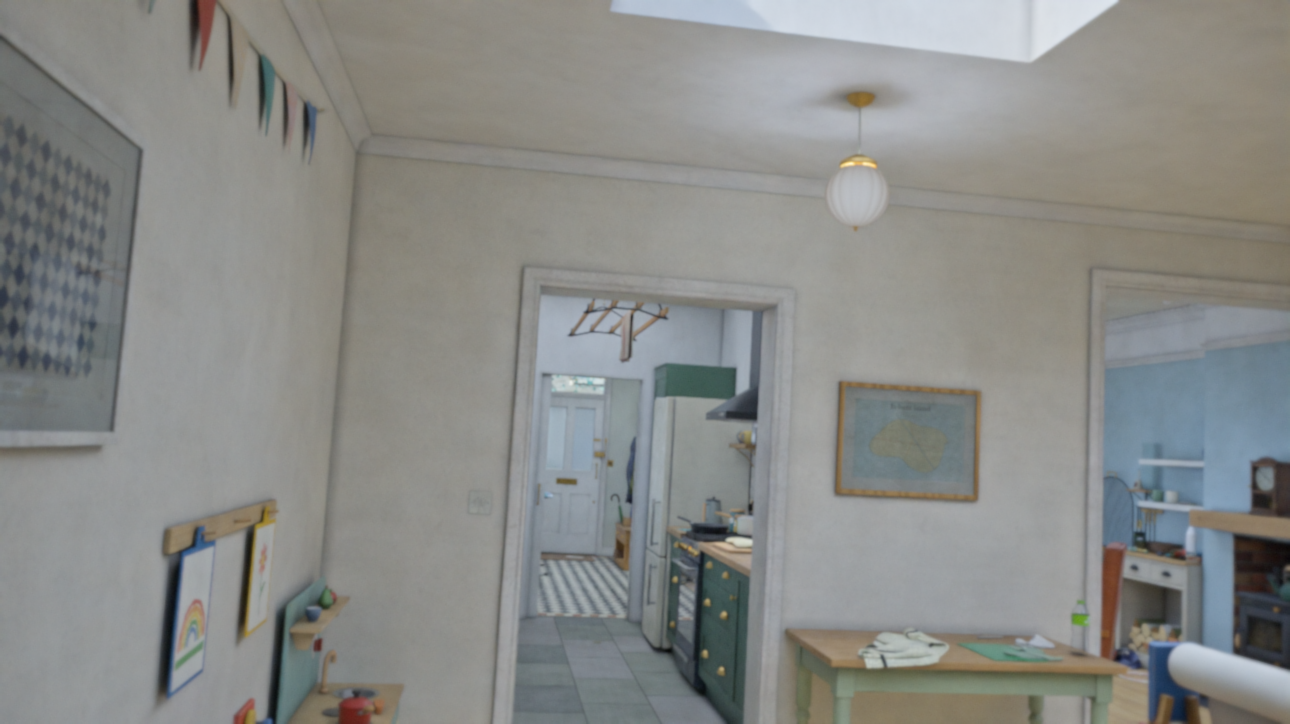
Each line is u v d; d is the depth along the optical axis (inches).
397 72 124.09
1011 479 164.32
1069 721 162.55
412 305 151.74
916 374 163.24
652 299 161.24
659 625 279.41
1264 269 174.61
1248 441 268.20
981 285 166.23
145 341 68.30
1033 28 109.65
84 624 61.27
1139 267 170.94
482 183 154.84
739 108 130.02
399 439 149.89
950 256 165.79
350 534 147.73
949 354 164.39
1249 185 151.03
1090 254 169.72
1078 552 165.11
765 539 157.19
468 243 153.78
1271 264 174.90
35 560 54.03
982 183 158.18
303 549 131.77
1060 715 162.39
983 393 164.77
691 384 310.96
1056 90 117.60
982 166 149.18
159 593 74.93
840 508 159.49
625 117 136.19
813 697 156.41
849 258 163.05
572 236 156.34
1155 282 170.34
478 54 116.73
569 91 127.33
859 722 157.22
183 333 76.26
